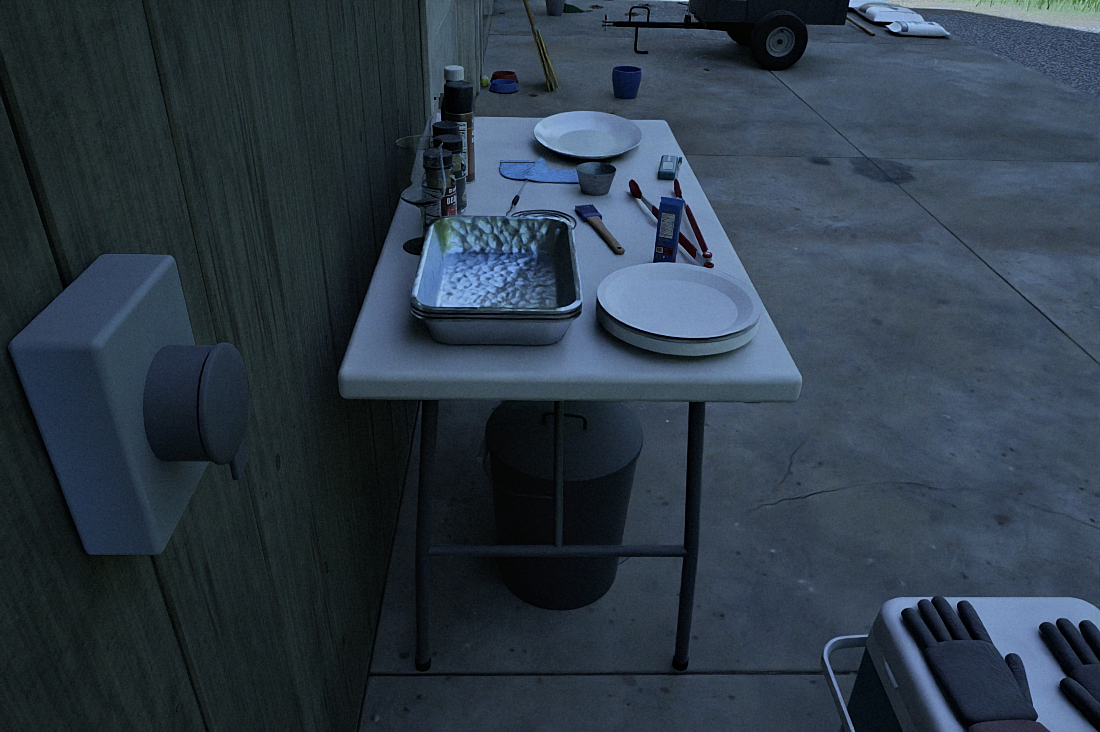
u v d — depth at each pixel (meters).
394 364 1.066
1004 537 1.887
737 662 1.575
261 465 0.893
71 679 0.515
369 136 1.515
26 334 0.447
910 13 7.694
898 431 2.228
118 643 0.575
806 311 2.807
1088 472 2.098
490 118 2.058
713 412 2.282
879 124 4.835
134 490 0.495
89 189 0.531
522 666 1.555
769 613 1.679
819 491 2.008
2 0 0.440
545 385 1.061
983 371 2.504
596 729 1.447
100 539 0.516
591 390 1.067
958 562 1.816
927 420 2.276
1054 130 4.821
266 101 0.899
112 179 0.561
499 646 1.592
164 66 0.641
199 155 0.712
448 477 2.017
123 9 0.574
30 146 0.467
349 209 1.343
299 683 1.059
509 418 1.603
